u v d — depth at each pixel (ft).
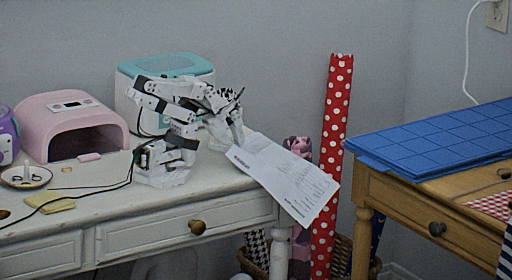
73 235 8.626
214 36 10.816
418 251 12.215
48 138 9.237
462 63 11.429
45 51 10.043
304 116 11.522
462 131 9.924
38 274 8.562
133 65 9.893
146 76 8.937
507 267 7.531
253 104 11.200
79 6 10.097
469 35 11.316
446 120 10.118
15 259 8.443
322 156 11.365
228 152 9.261
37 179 9.017
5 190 8.868
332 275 11.630
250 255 11.122
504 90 11.066
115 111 9.980
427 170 9.252
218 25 10.809
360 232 10.020
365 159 9.519
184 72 9.791
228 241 11.435
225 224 9.263
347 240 11.452
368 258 10.103
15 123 9.173
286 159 9.443
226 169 9.323
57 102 9.554
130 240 8.871
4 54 9.871
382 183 9.672
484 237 8.887
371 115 11.924
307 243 10.564
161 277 10.102
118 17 10.300
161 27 10.528
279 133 11.426
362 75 11.749
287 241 10.525
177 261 10.087
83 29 10.166
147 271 10.081
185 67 9.893
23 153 9.453
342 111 11.302
